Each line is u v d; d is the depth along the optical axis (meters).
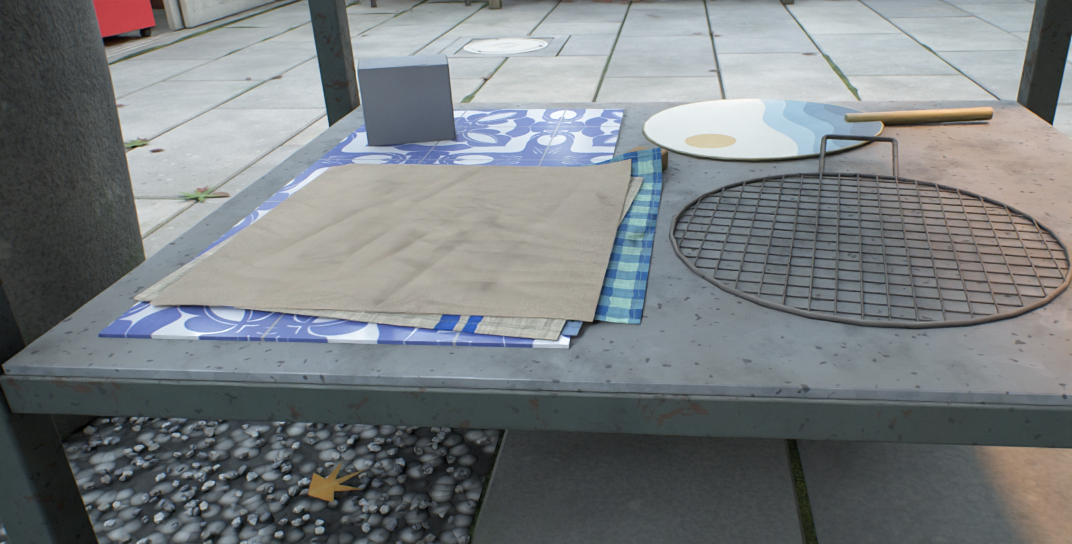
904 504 0.680
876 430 0.426
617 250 0.576
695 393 0.429
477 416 0.446
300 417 0.458
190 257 0.592
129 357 0.468
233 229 0.632
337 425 0.807
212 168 1.551
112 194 0.813
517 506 0.690
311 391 0.450
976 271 0.532
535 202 0.653
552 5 3.402
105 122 0.811
